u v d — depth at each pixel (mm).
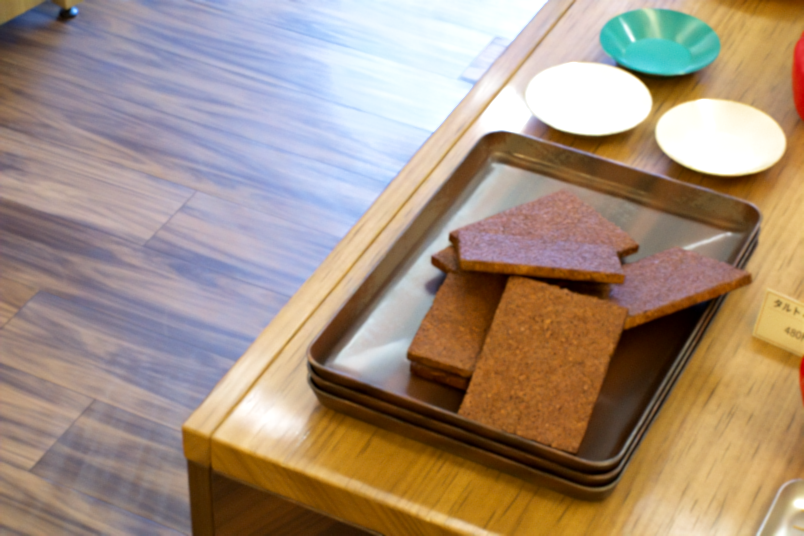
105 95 3170
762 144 1532
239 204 2955
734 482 1261
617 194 1453
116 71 3224
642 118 1537
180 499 2482
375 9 3387
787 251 1446
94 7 3375
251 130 3103
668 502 1246
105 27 3327
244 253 2865
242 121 3122
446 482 1256
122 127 3103
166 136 3086
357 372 1298
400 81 3218
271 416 1300
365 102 3169
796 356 1356
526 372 1258
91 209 2939
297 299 1393
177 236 2893
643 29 1657
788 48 1657
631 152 1538
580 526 1229
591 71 1595
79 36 3303
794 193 1501
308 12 3376
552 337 1269
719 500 1248
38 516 2454
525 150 1480
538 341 1268
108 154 3047
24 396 2622
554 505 1242
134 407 2610
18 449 2545
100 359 2682
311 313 1383
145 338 2717
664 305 1296
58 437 2563
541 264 1293
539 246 1341
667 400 1319
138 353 2693
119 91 3180
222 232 2902
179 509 2468
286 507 1289
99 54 3262
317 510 1277
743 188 1504
